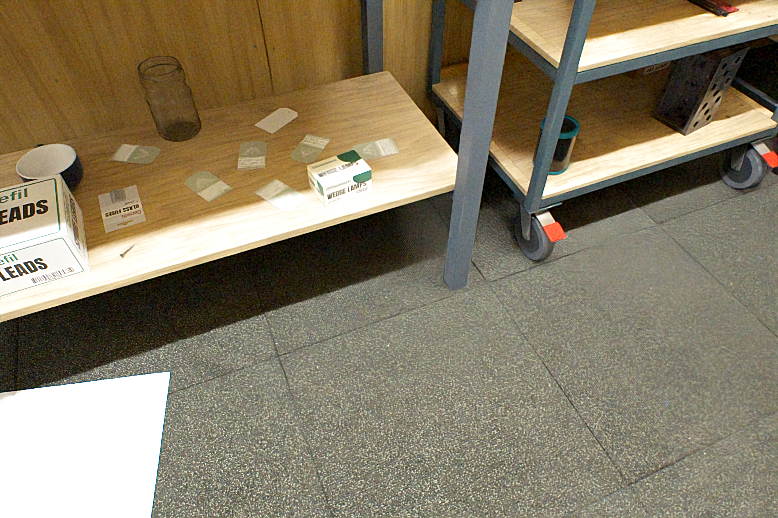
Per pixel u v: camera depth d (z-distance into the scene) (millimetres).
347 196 1031
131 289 1255
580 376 1110
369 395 1080
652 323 1197
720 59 1171
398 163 1106
